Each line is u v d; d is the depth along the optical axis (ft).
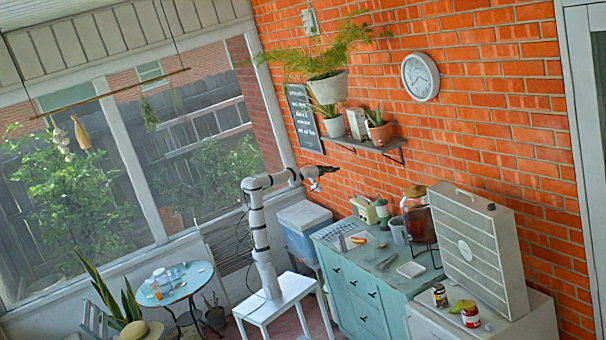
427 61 8.090
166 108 20.966
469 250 7.654
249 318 9.837
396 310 9.202
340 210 13.522
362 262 9.885
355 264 9.915
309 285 10.322
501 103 7.190
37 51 11.873
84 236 18.460
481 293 7.829
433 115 8.623
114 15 12.426
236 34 13.781
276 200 14.911
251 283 15.104
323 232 11.599
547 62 6.286
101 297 12.929
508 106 7.095
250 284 15.095
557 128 6.513
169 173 21.569
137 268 13.628
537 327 7.498
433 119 8.662
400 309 9.041
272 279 10.101
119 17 12.448
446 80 8.017
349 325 11.726
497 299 7.409
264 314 9.788
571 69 6.072
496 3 6.636
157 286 11.761
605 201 6.299
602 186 6.259
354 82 10.491
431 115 8.670
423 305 8.292
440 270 8.895
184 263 13.117
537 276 7.832
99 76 12.547
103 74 12.574
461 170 8.506
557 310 7.723
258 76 14.278
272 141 16.268
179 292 11.903
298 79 12.827
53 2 8.995
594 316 7.124
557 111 6.422
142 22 12.680
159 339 14.208
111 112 12.784
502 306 7.355
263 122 16.341
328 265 11.485
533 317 7.428
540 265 7.690
